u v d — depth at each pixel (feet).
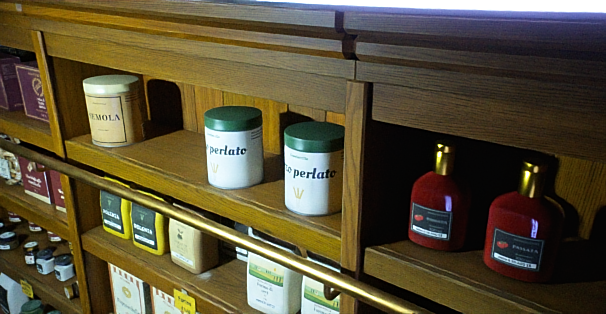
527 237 2.315
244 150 3.316
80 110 4.419
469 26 1.846
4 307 6.760
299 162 2.930
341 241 2.734
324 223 2.940
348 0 2.102
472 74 2.038
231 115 3.339
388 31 2.041
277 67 2.643
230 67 2.918
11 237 6.262
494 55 1.905
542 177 2.310
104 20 3.330
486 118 2.100
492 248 2.443
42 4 3.746
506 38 1.783
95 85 4.019
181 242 4.040
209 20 2.669
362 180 2.539
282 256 2.697
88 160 4.211
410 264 2.548
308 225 2.917
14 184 5.738
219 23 2.746
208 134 3.333
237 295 3.789
